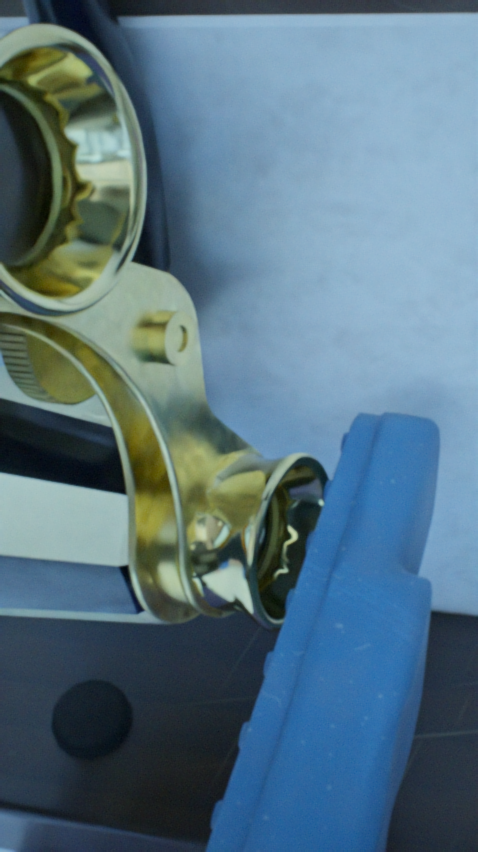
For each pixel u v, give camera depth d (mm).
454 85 111
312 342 145
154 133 117
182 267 139
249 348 149
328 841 86
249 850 86
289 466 119
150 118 115
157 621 128
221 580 119
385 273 133
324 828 87
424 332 139
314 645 100
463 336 138
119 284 101
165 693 185
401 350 143
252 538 114
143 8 112
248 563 114
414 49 109
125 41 107
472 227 125
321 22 109
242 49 113
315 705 96
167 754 177
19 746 181
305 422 159
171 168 127
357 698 96
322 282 136
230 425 163
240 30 111
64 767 177
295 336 145
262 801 89
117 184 87
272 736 94
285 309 141
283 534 132
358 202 125
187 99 119
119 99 84
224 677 186
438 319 137
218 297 142
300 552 132
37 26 74
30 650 194
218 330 147
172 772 175
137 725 181
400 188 122
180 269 140
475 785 168
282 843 86
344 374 149
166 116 121
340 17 108
